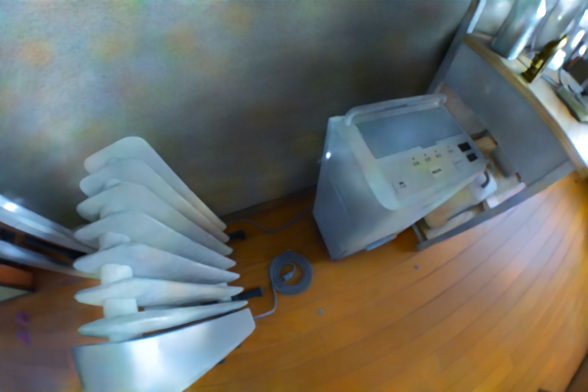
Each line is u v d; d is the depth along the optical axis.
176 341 0.199
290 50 0.320
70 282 0.696
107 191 0.233
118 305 0.189
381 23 0.307
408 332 0.655
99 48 0.181
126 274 0.220
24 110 0.162
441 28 0.331
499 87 0.293
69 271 0.307
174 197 0.382
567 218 0.805
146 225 0.257
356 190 0.366
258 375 0.603
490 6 0.268
